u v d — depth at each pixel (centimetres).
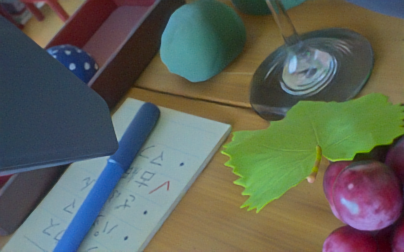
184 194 32.2
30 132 10.7
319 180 28.1
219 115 35.0
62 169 39.0
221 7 36.5
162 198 32.3
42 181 38.1
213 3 36.7
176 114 36.6
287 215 27.7
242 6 40.1
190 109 36.9
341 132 21.6
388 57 31.0
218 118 34.9
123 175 35.3
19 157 10.4
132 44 41.1
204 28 35.5
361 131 20.7
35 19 253.2
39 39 236.7
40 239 35.4
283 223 27.5
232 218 29.3
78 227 32.7
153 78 41.4
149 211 32.1
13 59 10.8
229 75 37.1
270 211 28.4
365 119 21.6
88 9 49.0
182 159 33.5
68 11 240.1
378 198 16.8
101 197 33.7
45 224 36.1
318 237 26.0
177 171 33.1
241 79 36.2
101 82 39.9
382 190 16.8
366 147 19.2
